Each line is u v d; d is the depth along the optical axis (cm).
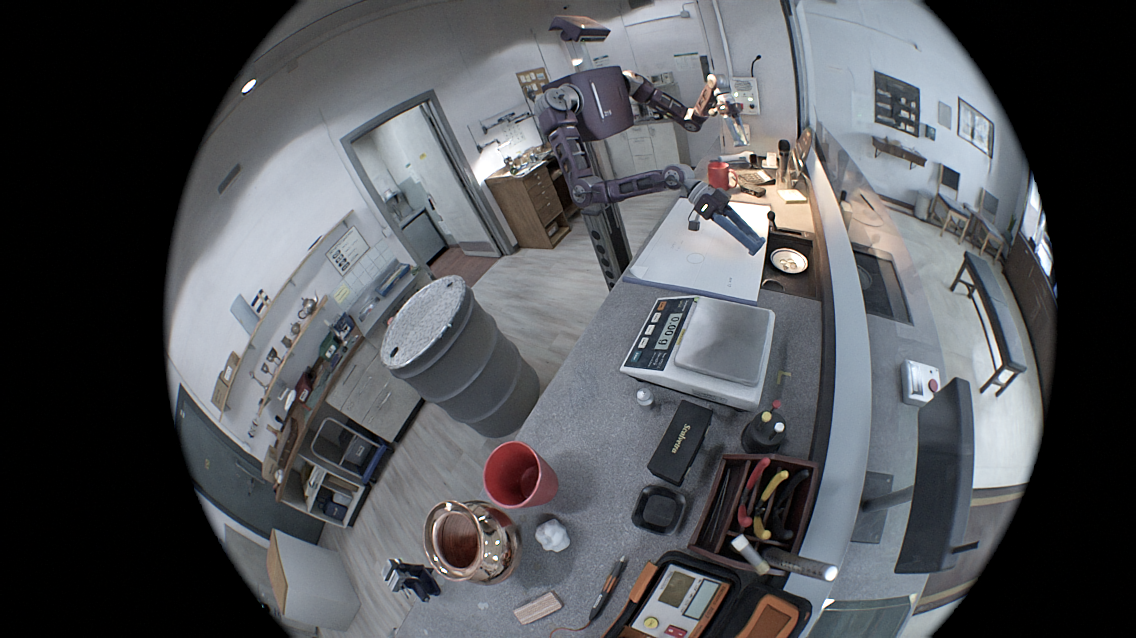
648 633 19.2
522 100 256.3
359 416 139.5
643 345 50.3
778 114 86.1
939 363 29.3
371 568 96.3
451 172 233.3
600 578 29.9
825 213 59.8
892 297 44.7
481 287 288.7
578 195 76.8
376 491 146.0
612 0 182.8
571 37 56.3
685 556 26.8
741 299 56.8
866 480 25.6
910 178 166.3
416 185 316.4
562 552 33.8
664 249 75.6
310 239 119.1
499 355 141.4
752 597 18.4
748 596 19.0
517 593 29.2
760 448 33.6
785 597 14.3
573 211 324.0
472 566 23.5
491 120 234.5
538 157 271.4
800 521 21.5
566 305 227.5
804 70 71.8
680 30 196.1
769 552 20.1
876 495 23.1
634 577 29.1
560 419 50.7
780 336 49.0
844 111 173.9
